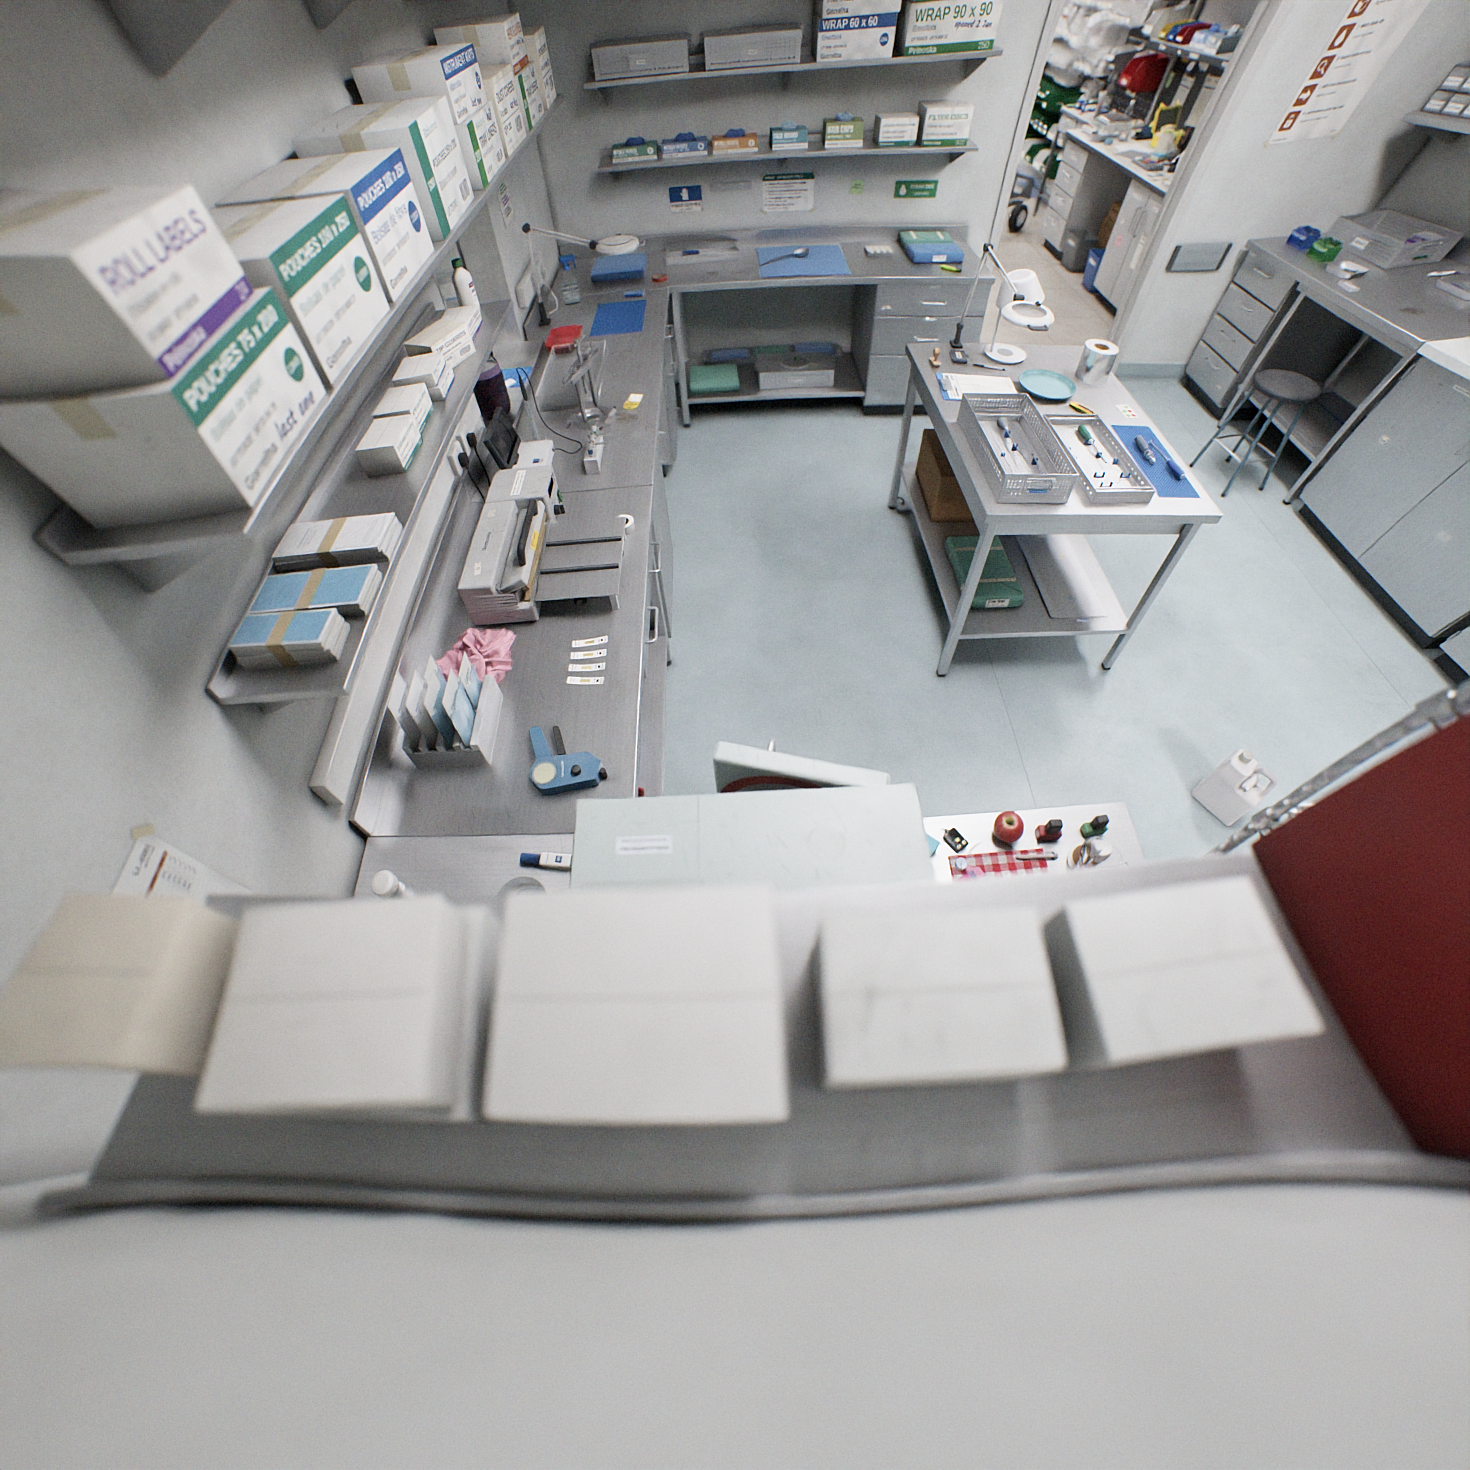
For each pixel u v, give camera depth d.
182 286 0.680
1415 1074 0.446
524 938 0.463
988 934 0.475
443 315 1.756
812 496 3.575
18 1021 0.399
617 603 1.872
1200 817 2.382
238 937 0.468
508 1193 0.470
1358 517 2.981
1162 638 2.901
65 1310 0.233
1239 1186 0.423
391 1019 0.431
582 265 3.552
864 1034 0.441
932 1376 0.150
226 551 1.081
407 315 1.771
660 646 2.753
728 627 3.058
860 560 3.268
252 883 1.116
